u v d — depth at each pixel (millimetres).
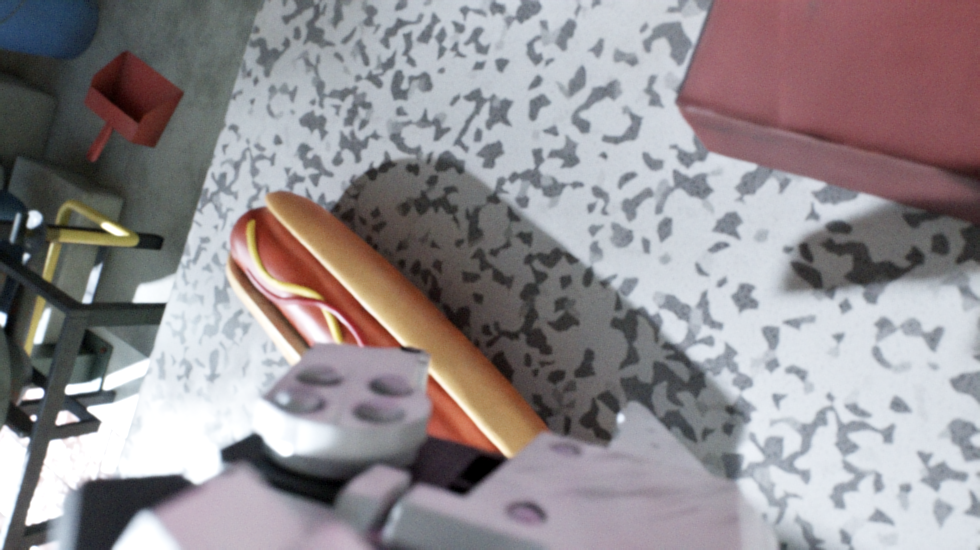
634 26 203
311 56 256
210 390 274
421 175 234
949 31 125
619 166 204
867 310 174
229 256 237
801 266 181
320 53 255
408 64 237
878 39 130
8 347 1134
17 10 1502
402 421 85
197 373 278
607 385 203
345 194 248
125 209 1630
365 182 244
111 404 1623
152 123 1547
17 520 1072
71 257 1572
